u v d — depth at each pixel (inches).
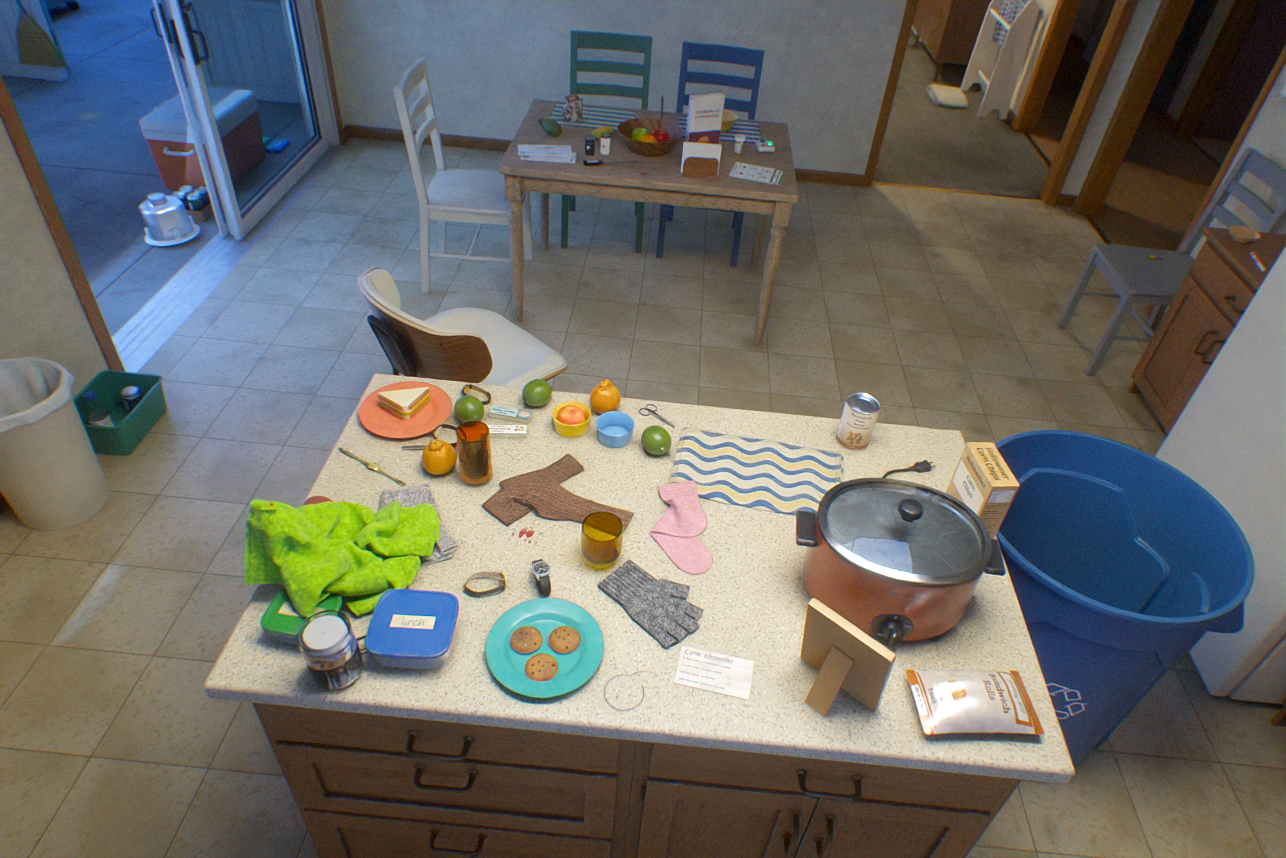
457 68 196.14
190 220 163.71
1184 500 83.25
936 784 56.21
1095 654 74.12
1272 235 126.93
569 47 191.46
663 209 165.40
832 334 154.74
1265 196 139.09
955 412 139.15
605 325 151.54
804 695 54.87
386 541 59.40
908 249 183.25
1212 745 94.75
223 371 133.42
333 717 55.85
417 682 53.54
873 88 192.78
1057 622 73.07
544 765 58.10
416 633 54.02
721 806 60.65
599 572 61.53
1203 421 103.85
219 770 84.38
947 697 53.46
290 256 162.04
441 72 196.97
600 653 55.53
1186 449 106.64
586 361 142.63
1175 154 241.26
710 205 133.83
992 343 156.36
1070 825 86.41
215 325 142.83
